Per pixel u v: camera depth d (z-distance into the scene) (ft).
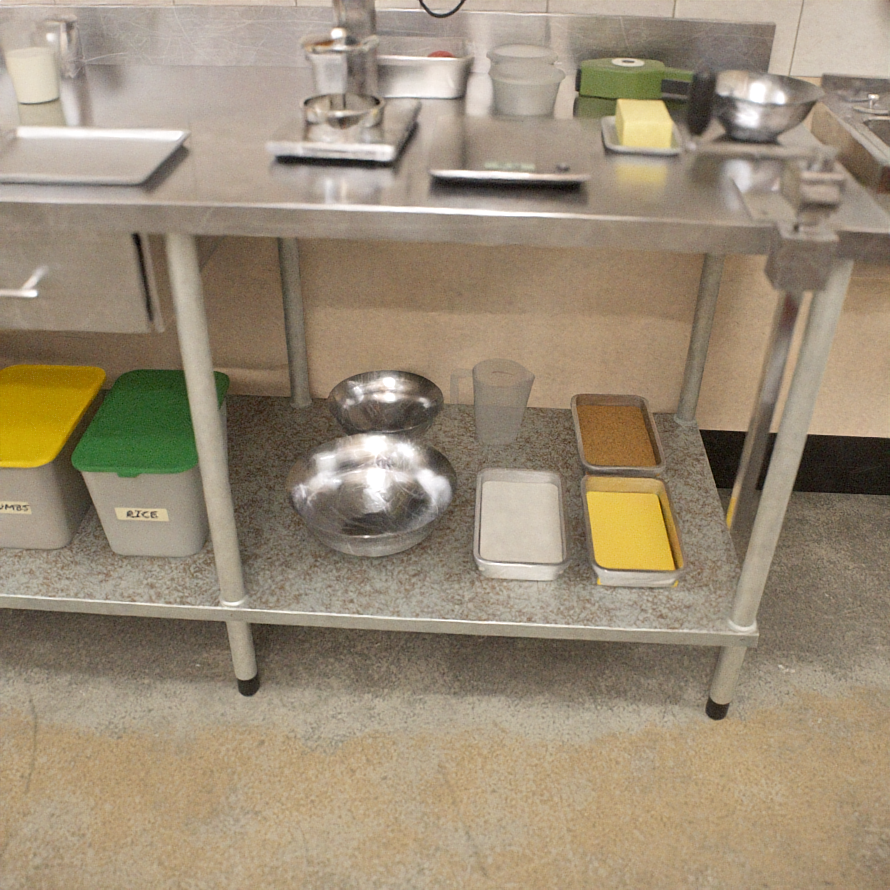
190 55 5.343
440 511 5.269
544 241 3.534
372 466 5.587
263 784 4.817
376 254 6.098
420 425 5.814
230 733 5.079
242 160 3.930
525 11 5.156
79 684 5.330
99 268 3.739
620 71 4.793
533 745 5.056
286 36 5.261
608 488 5.669
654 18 5.108
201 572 5.085
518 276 6.135
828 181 3.196
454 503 5.628
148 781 4.810
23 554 5.169
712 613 4.897
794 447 4.141
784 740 5.099
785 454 4.172
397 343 6.463
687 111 3.144
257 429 6.242
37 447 4.884
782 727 5.172
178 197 3.555
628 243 3.521
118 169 3.802
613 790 4.827
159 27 5.261
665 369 6.469
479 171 3.656
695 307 6.193
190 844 4.520
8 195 3.563
